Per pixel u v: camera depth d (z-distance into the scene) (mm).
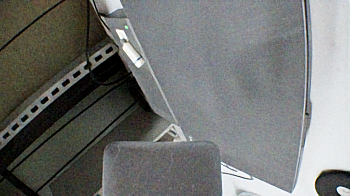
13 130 431
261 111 260
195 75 301
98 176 497
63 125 563
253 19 183
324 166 269
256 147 320
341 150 227
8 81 487
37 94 476
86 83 598
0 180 458
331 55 172
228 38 219
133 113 634
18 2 442
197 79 304
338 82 182
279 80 210
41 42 522
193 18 231
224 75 262
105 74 628
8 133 452
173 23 257
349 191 250
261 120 271
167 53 309
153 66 360
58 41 554
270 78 217
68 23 556
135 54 374
